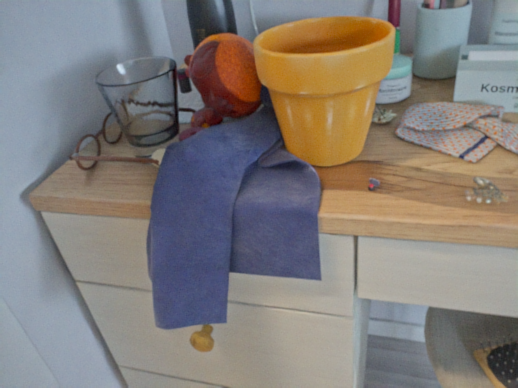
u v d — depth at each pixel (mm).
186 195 442
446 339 613
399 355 1112
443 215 384
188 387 685
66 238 549
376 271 437
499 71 503
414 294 441
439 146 472
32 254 554
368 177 447
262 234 438
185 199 442
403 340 1146
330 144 451
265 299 510
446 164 449
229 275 503
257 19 787
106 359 716
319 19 492
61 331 612
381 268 433
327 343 525
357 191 430
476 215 378
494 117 491
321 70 387
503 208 381
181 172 445
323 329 512
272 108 583
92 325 677
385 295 453
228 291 521
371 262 432
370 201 414
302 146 464
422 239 394
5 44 499
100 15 655
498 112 501
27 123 535
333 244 433
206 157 453
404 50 748
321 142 450
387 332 1149
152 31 797
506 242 371
